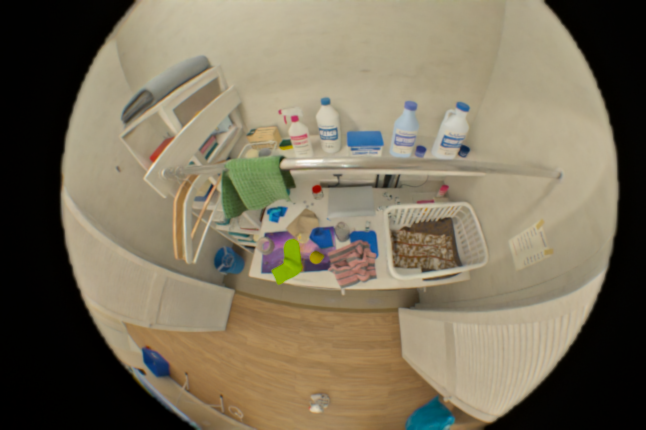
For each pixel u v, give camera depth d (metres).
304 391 0.887
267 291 1.551
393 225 0.935
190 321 0.852
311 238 0.960
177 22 0.304
